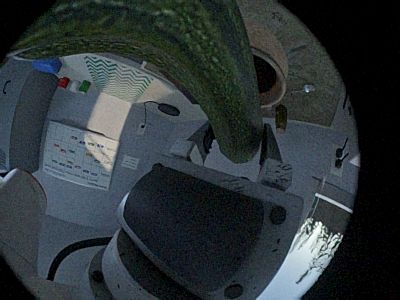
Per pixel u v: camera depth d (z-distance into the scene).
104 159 0.925
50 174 0.664
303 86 0.080
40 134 0.529
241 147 0.051
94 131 0.835
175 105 0.689
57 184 0.728
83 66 0.343
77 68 0.354
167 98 0.618
